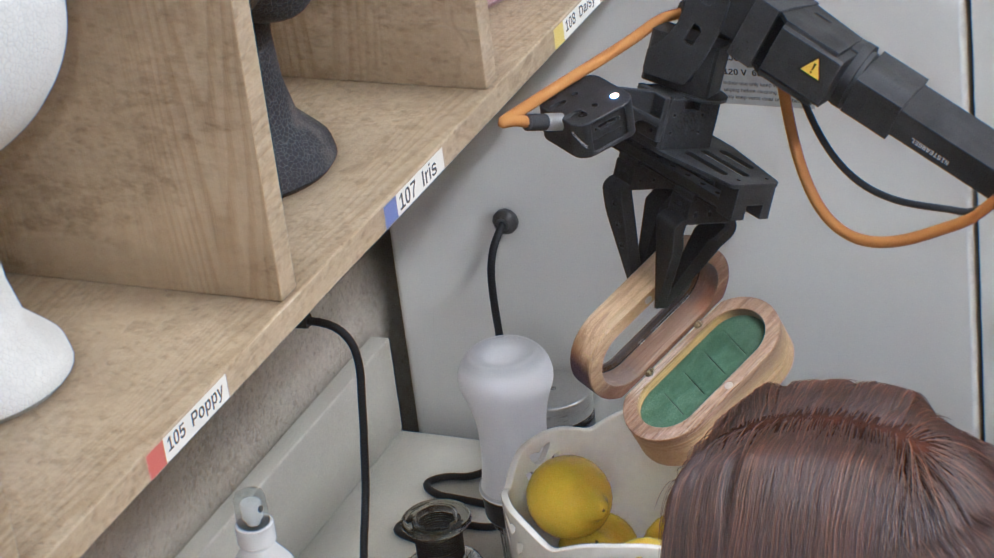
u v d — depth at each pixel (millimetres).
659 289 1709
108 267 1481
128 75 1412
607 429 1914
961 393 2027
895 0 1894
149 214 1451
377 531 2098
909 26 1899
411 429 2301
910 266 1992
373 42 1691
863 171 1970
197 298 1459
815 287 2034
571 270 2117
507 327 2169
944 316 2001
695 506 1373
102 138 1439
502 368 1928
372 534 2095
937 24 1889
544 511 1846
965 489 1349
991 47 1884
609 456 1923
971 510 1344
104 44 1408
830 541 1329
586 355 1714
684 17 1643
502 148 2088
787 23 1601
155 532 1906
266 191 1415
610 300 1721
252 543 1820
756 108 1981
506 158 2091
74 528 1258
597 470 1856
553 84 1618
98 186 1456
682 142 1672
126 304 1462
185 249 1453
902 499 1340
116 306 1461
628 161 1710
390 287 2237
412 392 2296
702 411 1715
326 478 2111
